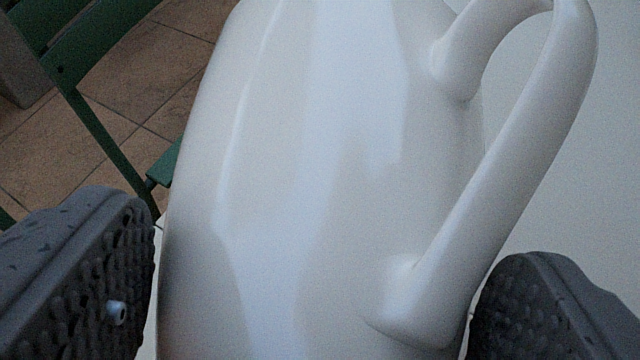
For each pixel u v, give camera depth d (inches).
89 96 61.11
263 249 3.34
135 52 65.42
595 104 13.75
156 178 29.10
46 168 54.57
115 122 57.75
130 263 3.32
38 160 55.46
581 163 12.60
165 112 57.83
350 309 3.20
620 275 10.70
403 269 3.35
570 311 2.76
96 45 23.88
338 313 3.18
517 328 3.26
